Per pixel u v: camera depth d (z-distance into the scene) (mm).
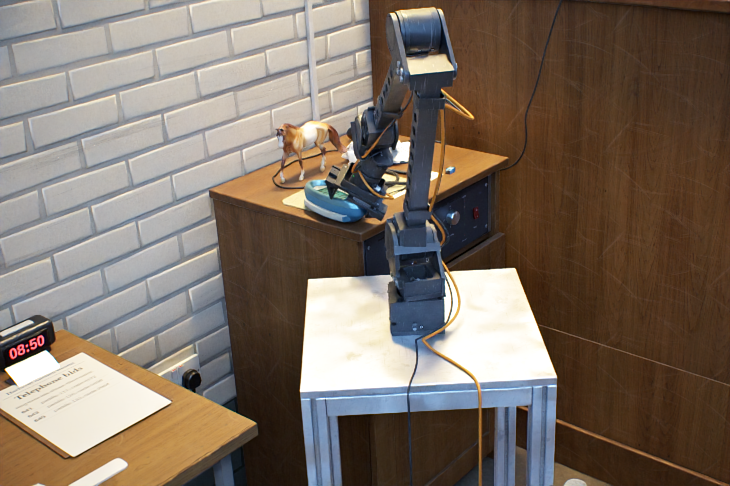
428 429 2435
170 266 2317
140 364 2310
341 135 2698
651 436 2533
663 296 2367
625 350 2493
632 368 2497
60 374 1891
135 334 2278
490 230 2501
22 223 1977
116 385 1844
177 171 2267
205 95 2276
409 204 1642
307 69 2531
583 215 2435
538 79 2322
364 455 2286
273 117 2471
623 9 2180
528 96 2419
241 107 2378
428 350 1667
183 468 1605
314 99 2554
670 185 2253
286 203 2189
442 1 2488
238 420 1727
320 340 1715
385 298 1853
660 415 2492
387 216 2100
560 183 2447
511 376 1579
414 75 1445
